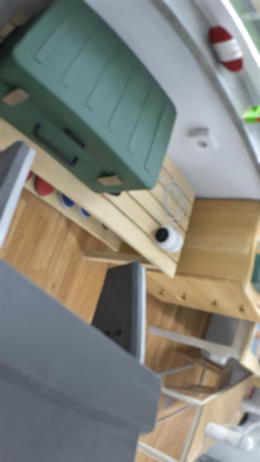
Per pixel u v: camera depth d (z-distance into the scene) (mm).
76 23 555
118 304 153
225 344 2624
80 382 86
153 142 772
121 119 687
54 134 711
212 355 1710
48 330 81
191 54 644
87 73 601
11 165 103
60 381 81
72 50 564
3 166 102
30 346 75
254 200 1187
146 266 1378
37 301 80
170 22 528
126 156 715
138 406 107
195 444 1631
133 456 105
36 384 76
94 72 613
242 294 1209
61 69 558
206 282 1277
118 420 99
